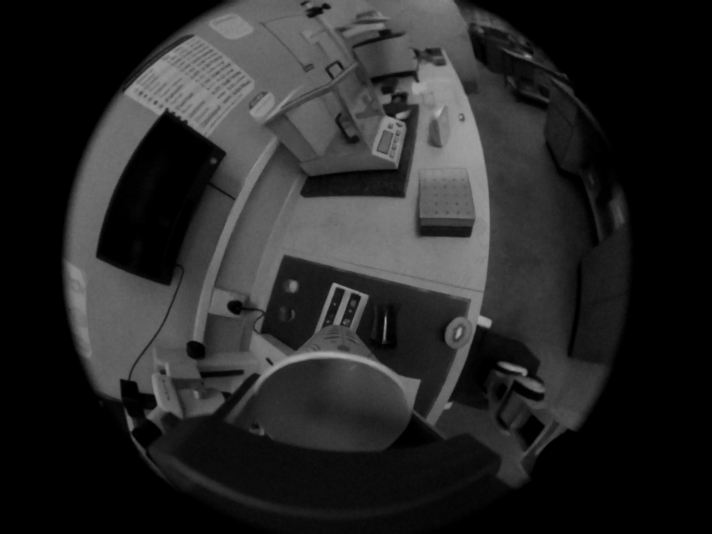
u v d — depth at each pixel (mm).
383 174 443
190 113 215
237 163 403
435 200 306
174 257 254
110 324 110
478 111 1247
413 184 425
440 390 259
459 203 281
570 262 567
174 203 233
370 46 476
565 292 559
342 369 160
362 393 115
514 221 908
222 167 368
